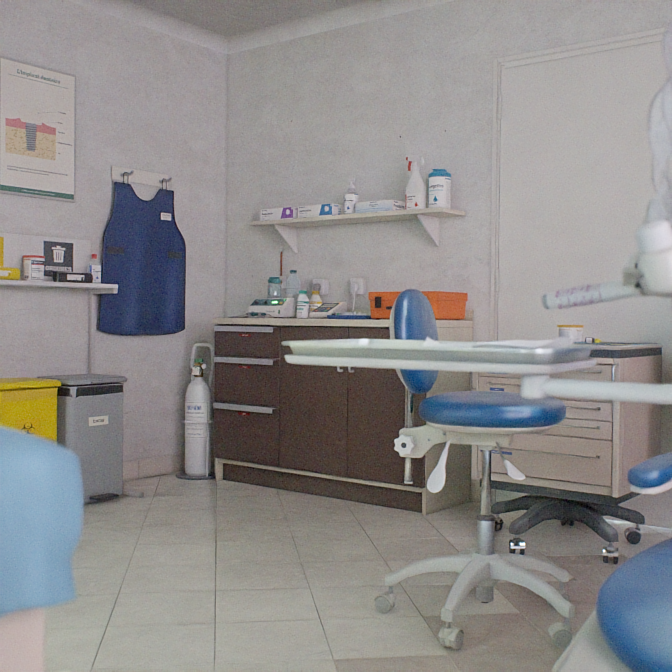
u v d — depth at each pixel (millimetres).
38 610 771
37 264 4084
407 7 4463
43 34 4253
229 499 4239
